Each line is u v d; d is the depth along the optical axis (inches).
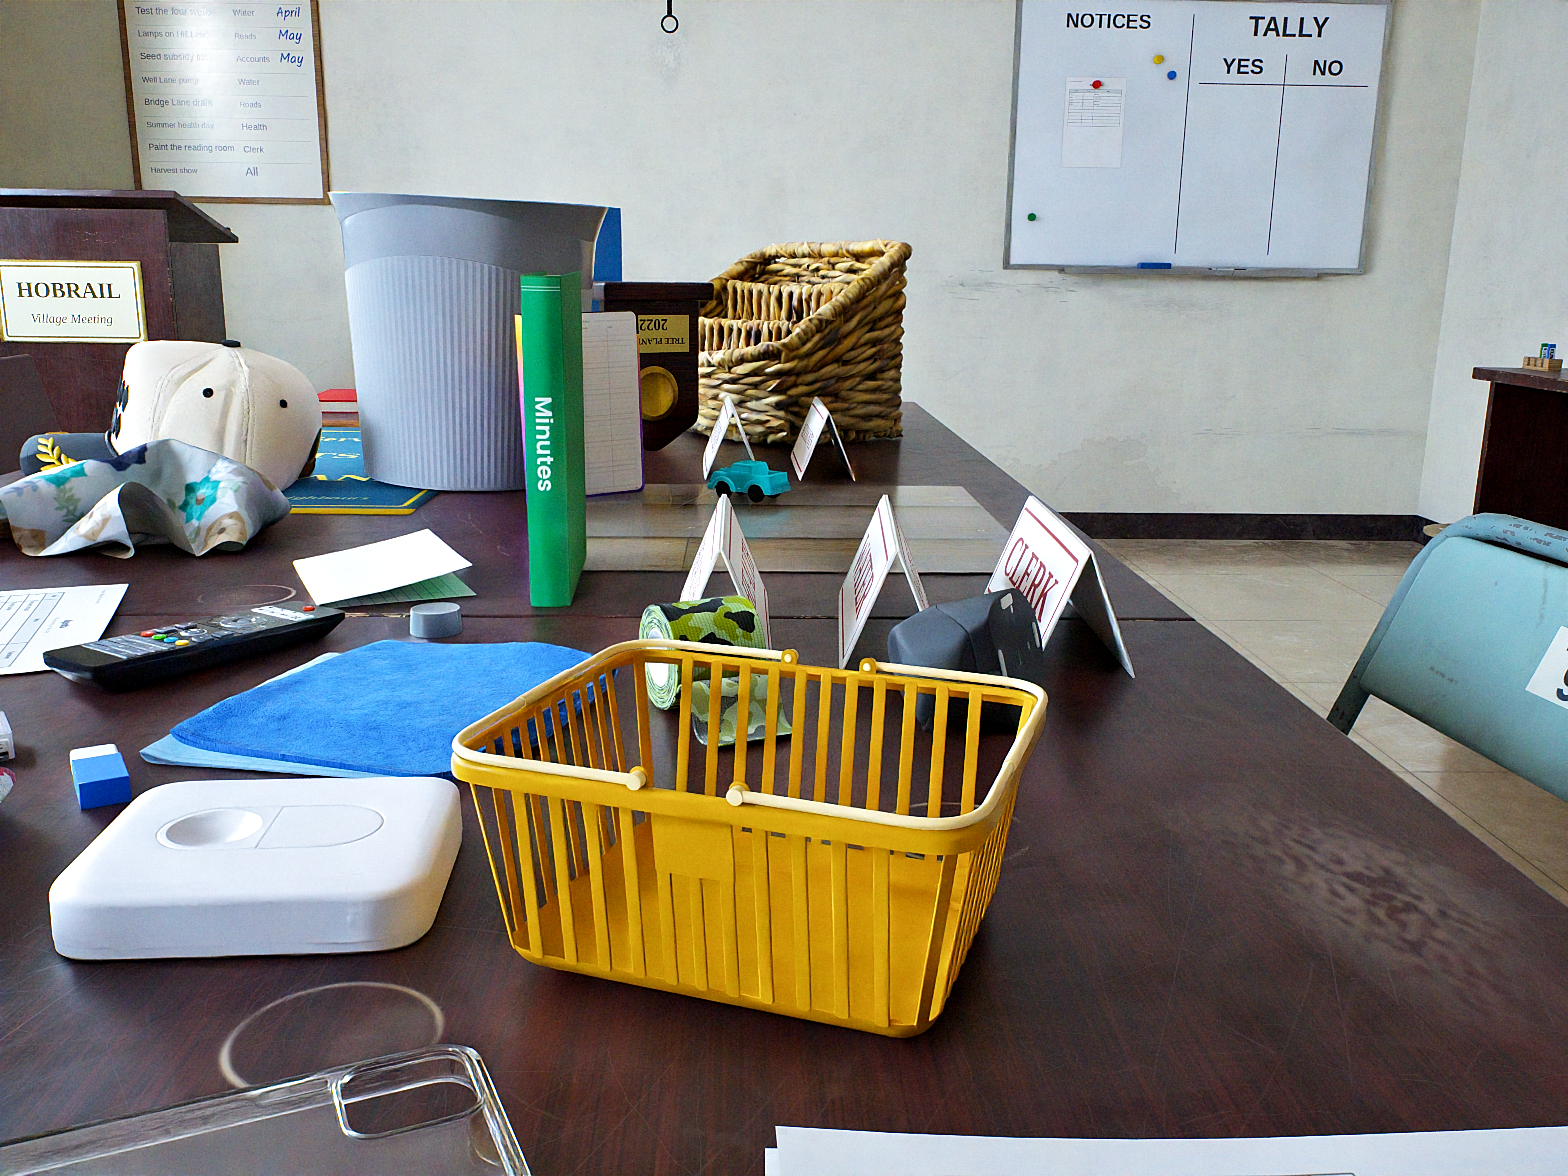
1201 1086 15.08
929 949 14.88
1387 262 190.33
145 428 50.63
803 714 20.03
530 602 36.26
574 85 181.48
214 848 18.56
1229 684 29.84
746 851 20.40
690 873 15.51
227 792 20.51
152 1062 15.27
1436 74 184.49
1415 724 118.12
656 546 43.44
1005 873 20.34
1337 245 188.86
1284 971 17.59
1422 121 185.91
